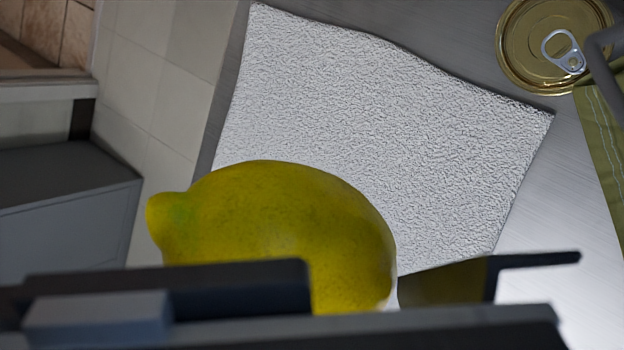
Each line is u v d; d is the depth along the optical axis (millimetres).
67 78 2020
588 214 378
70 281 90
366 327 84
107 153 2131
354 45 454
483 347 78
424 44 425
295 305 90
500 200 407
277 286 87
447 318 85
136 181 2001
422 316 85
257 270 90
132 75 1978
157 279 89
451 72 416
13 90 1811
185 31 1787
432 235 445
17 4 2344
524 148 391
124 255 2168
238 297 88
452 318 85
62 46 2199
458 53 411
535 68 380
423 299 151
